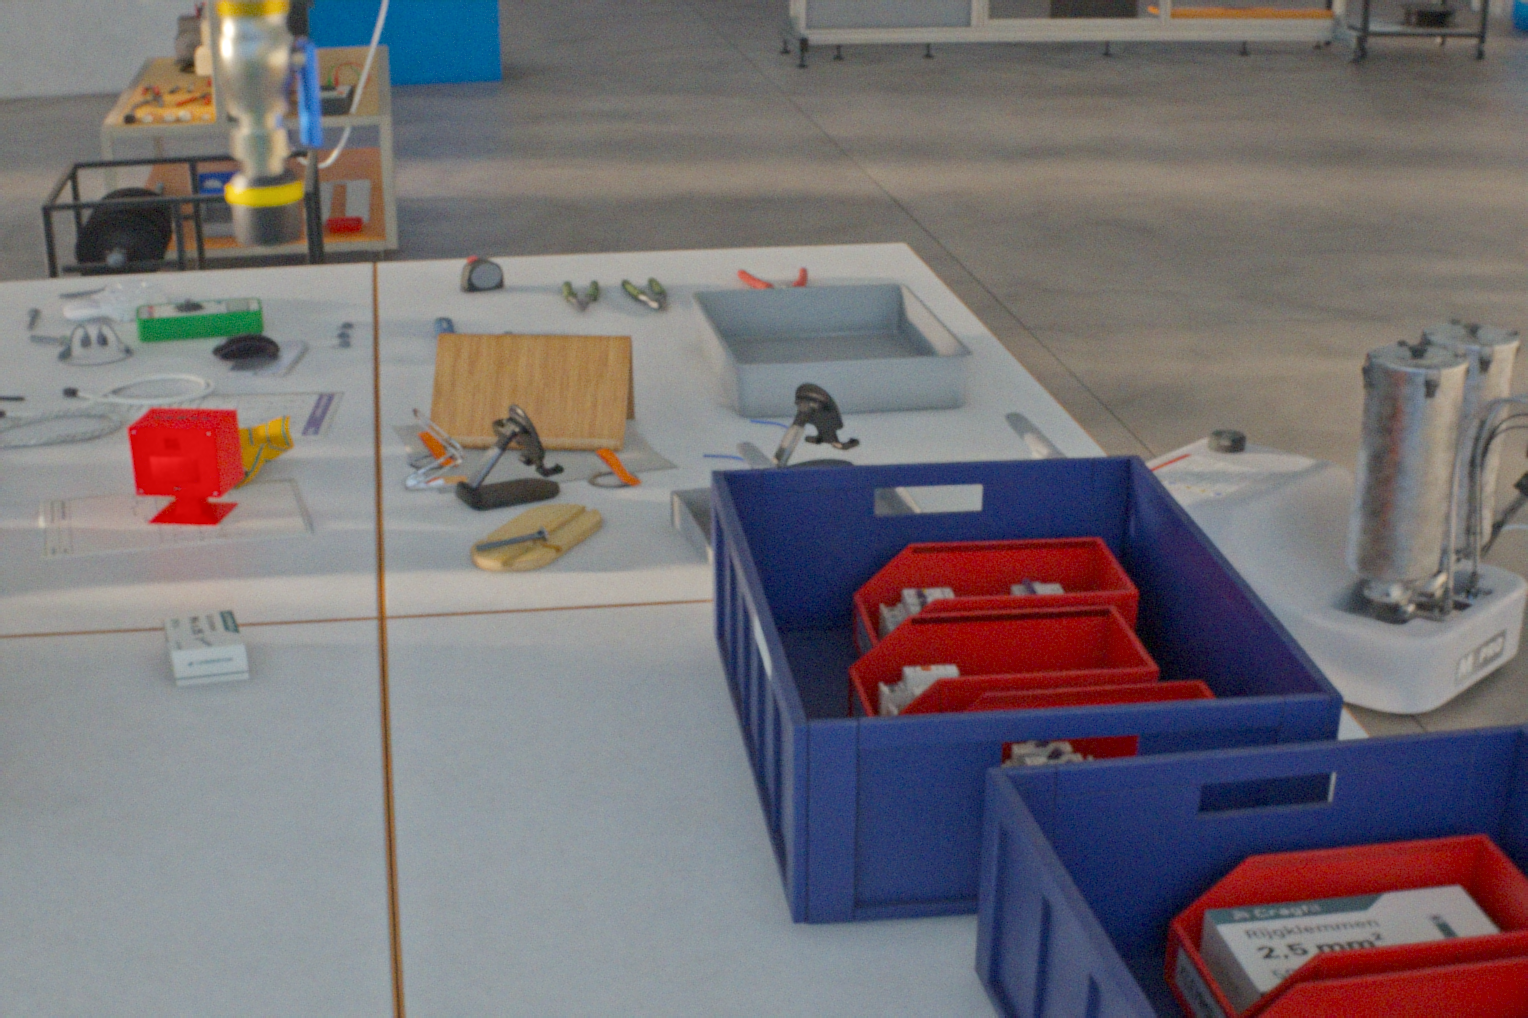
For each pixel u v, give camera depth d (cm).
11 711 217.8
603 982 172.6
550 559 254.4
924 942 178.1
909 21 1064.4
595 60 1066.6
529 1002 169.8
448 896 185.0
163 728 214.5
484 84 1004.8
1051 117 923.7
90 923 179.9
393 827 196.3
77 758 208.3
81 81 1002.5
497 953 176.6
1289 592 394.5
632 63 1056.9
